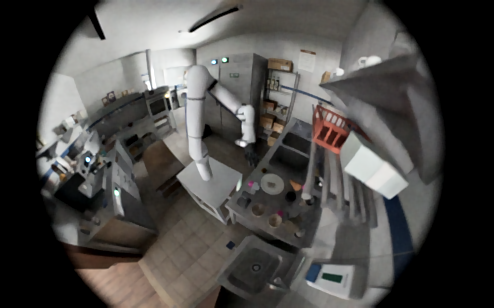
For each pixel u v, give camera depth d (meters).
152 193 1.347
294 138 1.448
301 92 1.572
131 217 0.542
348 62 0.489
